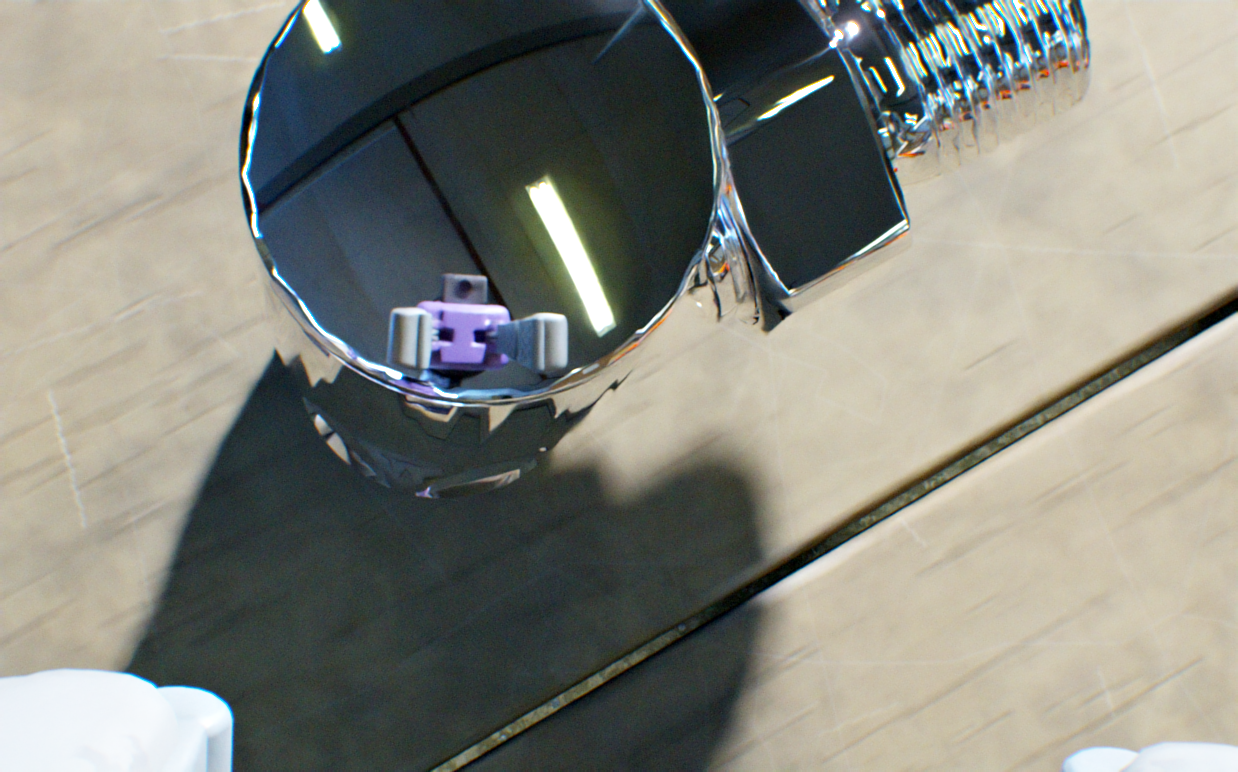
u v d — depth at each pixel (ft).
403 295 0.598
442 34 0.606
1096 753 0.382
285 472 0.864
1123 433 0.887
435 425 0.643
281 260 0.596
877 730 0.868
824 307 0.793
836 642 0.870
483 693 0.861
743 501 0.876
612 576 0.869
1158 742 0.875
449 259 0.600
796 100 0.730
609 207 0.604
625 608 0.868
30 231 0.866
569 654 0.865
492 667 0.862
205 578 0.858
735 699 0.865
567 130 0.605
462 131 0.603
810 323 0.885
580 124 0.606
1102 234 0.897
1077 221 0.897
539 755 0.858
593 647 0.866
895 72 0.755
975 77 0.764
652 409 0.877
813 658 0.869
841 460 0.880
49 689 0.367
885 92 0.755
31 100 0.872
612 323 0.601
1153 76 0.905
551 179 0.604
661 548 0.871
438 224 0.600
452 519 0.867
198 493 0.861
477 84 0.605
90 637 0.852
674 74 0.609
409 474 0.826
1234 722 0.878
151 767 0.356
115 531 0.857
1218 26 0.909
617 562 0.870
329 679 0.857
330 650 0.858
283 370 0.868
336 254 0.598
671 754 0.861
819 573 0.873
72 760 0.349
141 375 0.864
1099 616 0.879
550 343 0.599
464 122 0.604
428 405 0.614
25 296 0.864
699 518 0.874
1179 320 0.897
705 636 0.868
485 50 0.606
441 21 0.606
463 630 0.863
